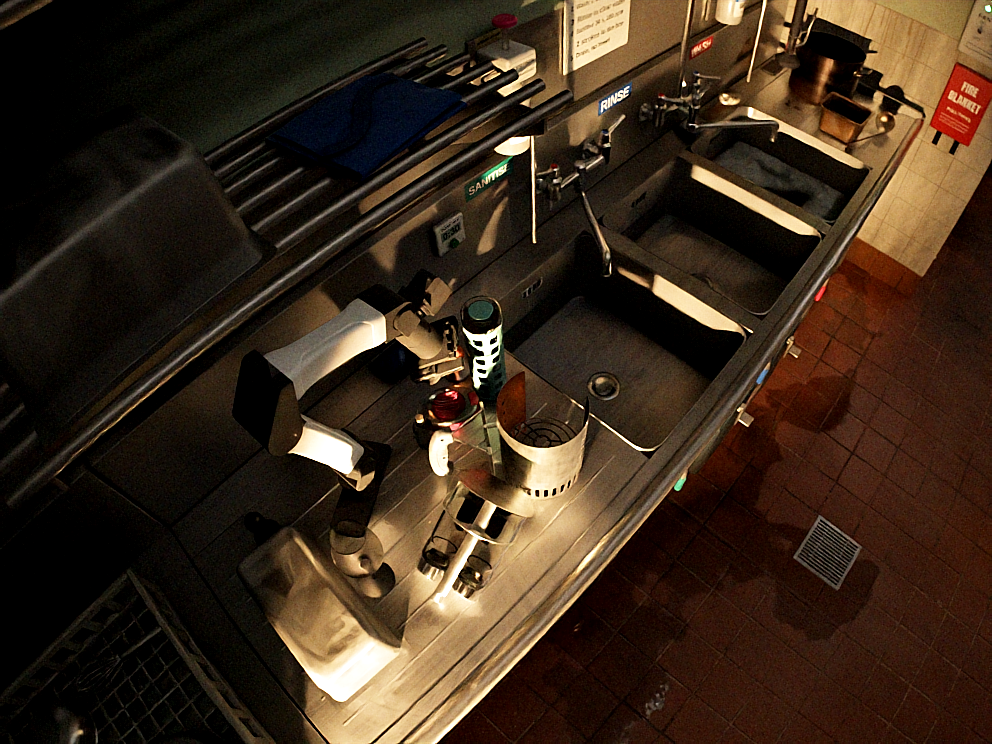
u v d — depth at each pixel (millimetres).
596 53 1303
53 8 493
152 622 976
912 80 1796
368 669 895
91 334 483
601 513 1071
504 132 712
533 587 996
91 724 833
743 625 1691
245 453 1157
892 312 2371
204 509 1111
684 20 1366
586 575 992
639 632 1712
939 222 2071
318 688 908
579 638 1718
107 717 852
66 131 594
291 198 661
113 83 608
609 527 1050
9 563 799
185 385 946
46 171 501
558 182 1329
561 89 1305
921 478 1905
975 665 1476
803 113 1831
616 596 1787
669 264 1420
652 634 1704
